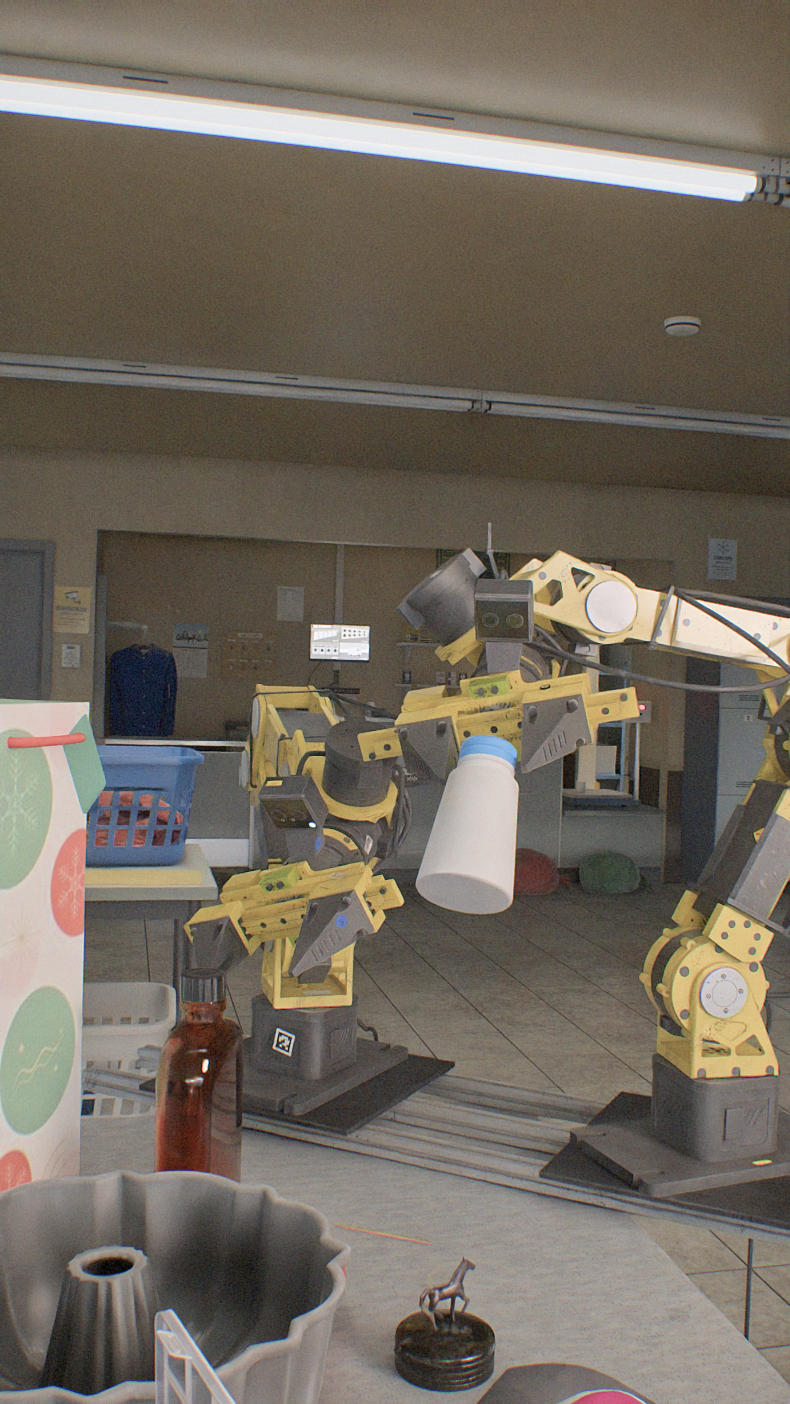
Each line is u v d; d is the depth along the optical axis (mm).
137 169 3272
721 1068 993
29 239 3828
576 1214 964
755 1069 998
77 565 7476
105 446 7353
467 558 979
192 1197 781
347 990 1187
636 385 5492
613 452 7090
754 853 1000
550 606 961
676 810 8372
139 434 6956
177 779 2969
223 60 2671
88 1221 770
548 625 1035
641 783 8764
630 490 8260
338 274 4098
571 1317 803
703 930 1002
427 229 3662
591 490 8198
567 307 4384
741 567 8449
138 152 3163
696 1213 947
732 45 2538
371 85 2770
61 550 7453
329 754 1005
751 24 2452
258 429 6729
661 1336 781
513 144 2924
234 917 973
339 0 2417
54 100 2695
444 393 5627
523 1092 1193
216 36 2568
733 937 993
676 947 1016
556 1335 780
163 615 9851
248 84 2776
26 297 4433
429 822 8025
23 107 2734
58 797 860
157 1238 776
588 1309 814
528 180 3277
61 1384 635
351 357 5163
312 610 10116
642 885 8073
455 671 10393
